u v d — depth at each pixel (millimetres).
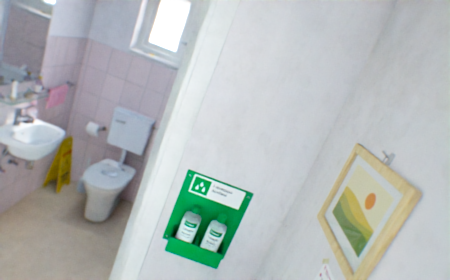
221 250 1207
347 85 1049
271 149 1132
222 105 1093
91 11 2859
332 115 1083
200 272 1314
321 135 1107
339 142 992
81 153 3355
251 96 1078
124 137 3131
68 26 2581
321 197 971
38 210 2831
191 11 3023
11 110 2257
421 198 564
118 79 3091
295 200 1179
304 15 990
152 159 1305
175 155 1146
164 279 1335
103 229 2924
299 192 1170
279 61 1037
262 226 1231
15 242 2417
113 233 2926
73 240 2659
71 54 2790
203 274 1317
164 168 1164
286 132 1110
